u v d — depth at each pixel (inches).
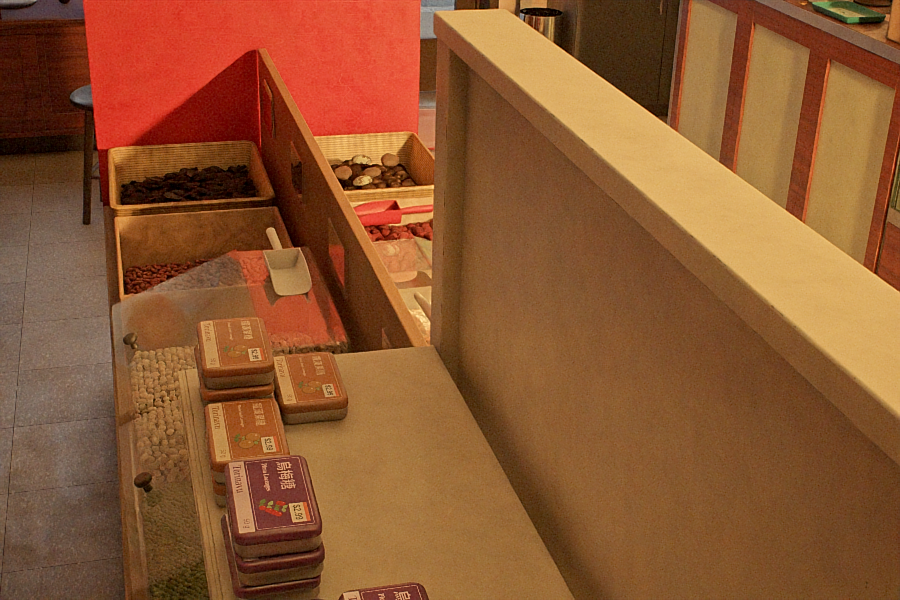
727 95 157.05
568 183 34.19
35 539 108.46
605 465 33.36
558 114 32.46
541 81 35.32
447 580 34.95
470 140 43.22
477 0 231.18
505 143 39.38
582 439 34.92
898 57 122.30
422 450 41.04
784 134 145.38
